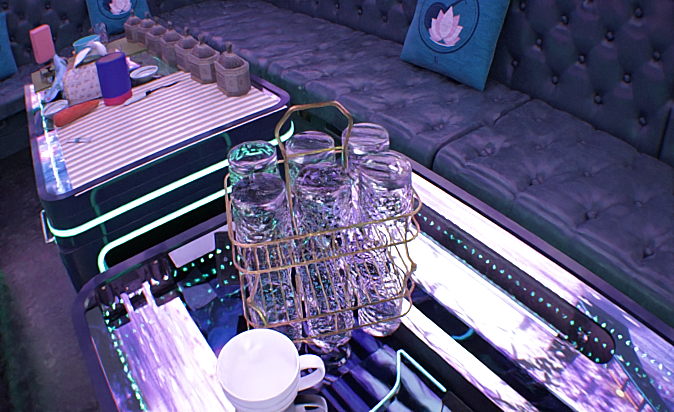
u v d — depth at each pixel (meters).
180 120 1.121
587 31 1.368
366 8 2.265
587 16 1.349
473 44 1.606
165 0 3.042
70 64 1.294
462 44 1.632
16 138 2.203
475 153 1.305
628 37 1.241
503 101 1.566
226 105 1.172
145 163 0.962
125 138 1.067
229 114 1.127
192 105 1.190
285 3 2.836
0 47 2.271
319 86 1.710
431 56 1.752
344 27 2.339
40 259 1.657
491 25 1.572
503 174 1.186
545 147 1.328
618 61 1.306
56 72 1.423
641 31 1.195
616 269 0.905
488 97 1.617
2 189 2.121
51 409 1.118
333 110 1.645
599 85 1.396
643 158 1.238
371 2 2.227
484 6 1.569
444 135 1.366
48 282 1.551
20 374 1.205
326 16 2.543
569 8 1.401
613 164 1.217
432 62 1.759
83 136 1.101
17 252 1.694
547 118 1.491
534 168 1.221
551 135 1.360
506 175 1.182
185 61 1.378
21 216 1.907
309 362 0.490
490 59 1.609
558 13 1.452
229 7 2.928
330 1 2.481
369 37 2.181
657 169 1.180
